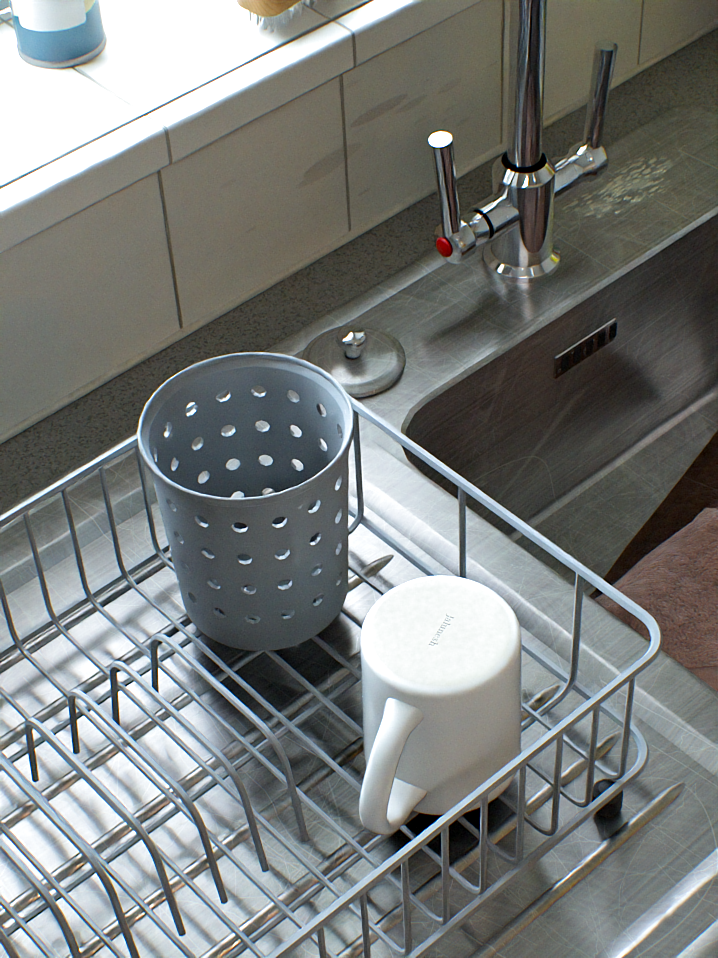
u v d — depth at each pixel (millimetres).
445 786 898
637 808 940
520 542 1295
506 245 1224
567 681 972
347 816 944
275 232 1227
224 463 1017
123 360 1190
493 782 818
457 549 1065
